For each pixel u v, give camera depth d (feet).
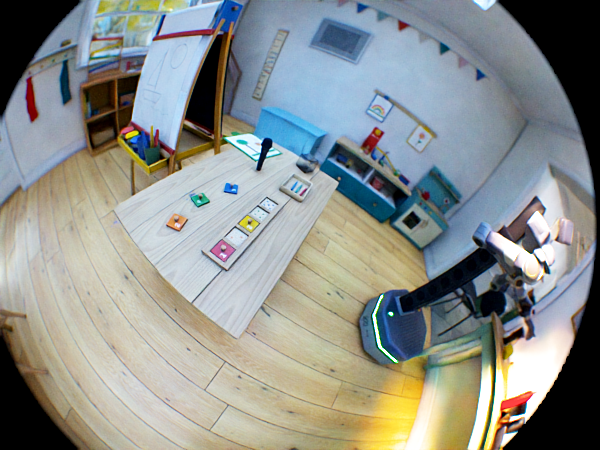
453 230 5.299
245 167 2.447
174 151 1.912
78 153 2.679
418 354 2.451
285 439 1.336
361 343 2.978
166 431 0.813
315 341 2.754
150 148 1.675
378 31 3.047
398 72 3.857
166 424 0.911
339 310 3.352
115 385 0.904
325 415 1.788
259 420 1.514
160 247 1.269
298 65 5.256
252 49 5.292
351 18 3.045
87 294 1.474
